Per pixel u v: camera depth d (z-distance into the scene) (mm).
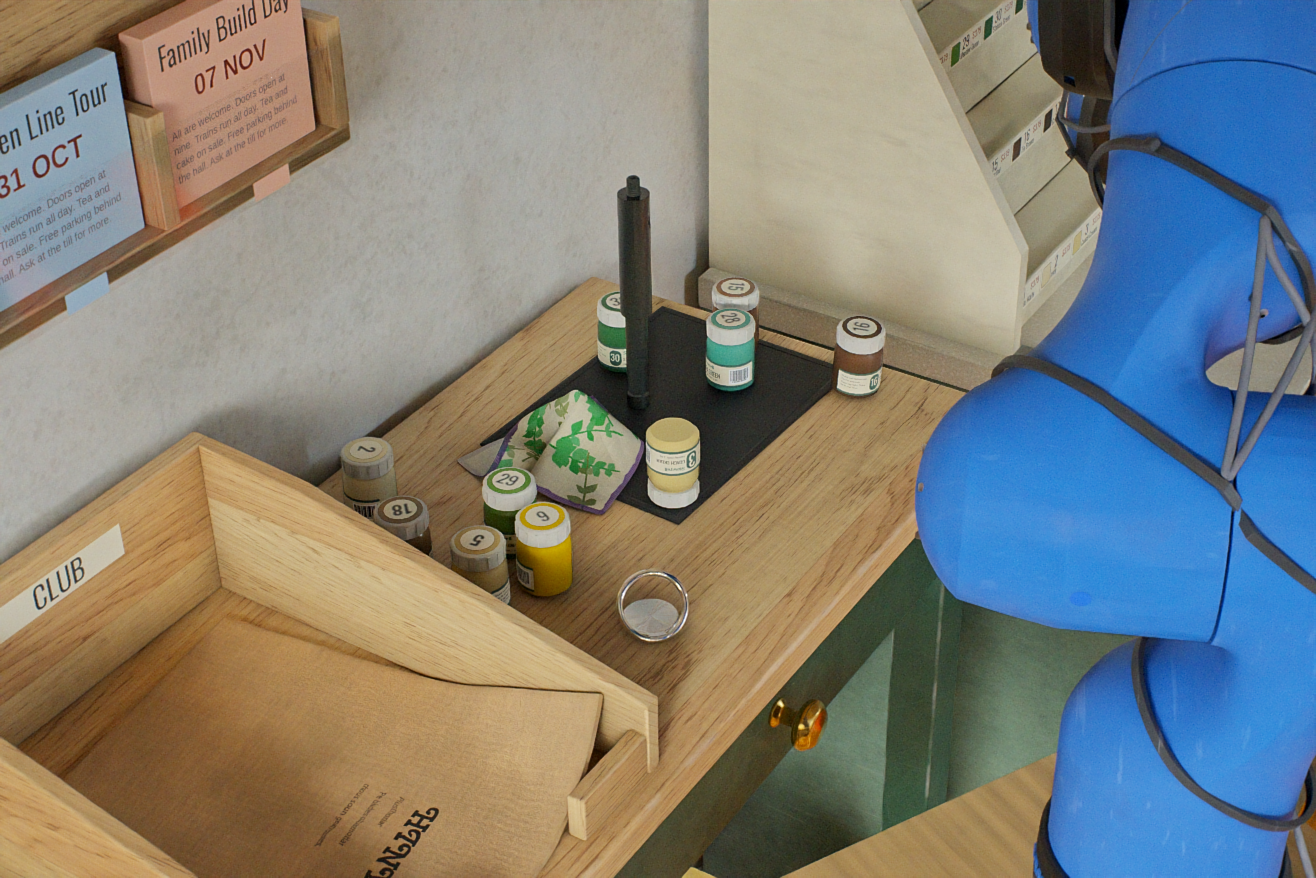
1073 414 883
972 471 885
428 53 1430
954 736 1931
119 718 1249
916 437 1476
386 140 1419
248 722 1239
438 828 1165
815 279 1780
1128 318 898
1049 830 1024
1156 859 958
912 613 1591
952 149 1642
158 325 1281
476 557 1287
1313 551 856
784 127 1720
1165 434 873
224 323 1333
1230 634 886
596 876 1147
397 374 1511
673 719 1241
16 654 1206
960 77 1803
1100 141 1460
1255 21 940
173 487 1280
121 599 1270
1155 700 953
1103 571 874
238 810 1179
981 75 1842
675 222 1794
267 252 1348
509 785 1188
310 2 1312
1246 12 942
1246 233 903
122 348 1260
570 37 1572
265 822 1171
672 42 1701
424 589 1233
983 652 1861
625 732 1196
